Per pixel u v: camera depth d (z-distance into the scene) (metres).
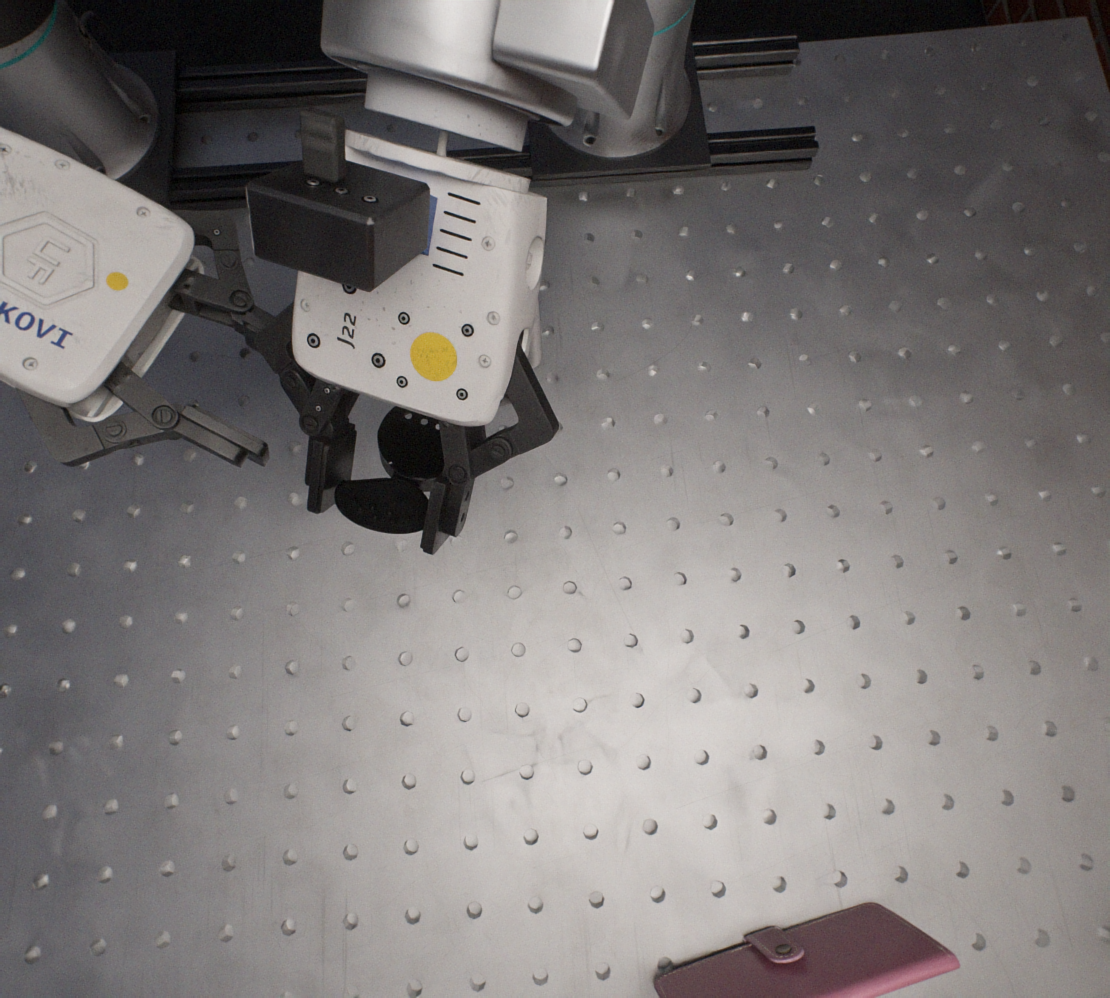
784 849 0.564
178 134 0.737
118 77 0.658
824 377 0.668
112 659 0.602
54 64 0.588
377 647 0.604
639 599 0.615
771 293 0.690
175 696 0.594
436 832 0.567
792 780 0.577
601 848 0.564
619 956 0.545
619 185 0.721
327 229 0.199
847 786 0.576
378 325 0.282
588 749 0.584
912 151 0.732
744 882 0.558
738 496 0.638
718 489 0.640
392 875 0.559
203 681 0.597
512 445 0.309
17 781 0.577
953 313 0.685
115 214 0.298
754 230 0.708
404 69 0.222
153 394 0.308
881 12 1.756
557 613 0.612
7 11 0.542
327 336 0.292
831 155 0.731
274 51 1.727
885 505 0.646
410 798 0.574
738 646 0.605
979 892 0.557
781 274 0.695
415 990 0.549
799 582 0.619
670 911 0.553
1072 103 0.745
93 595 0.615
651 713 0.591
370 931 0.549
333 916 0.552
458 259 0.264
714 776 0.578
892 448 0.650
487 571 0.621
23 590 0.617
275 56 1.724
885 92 0.750
